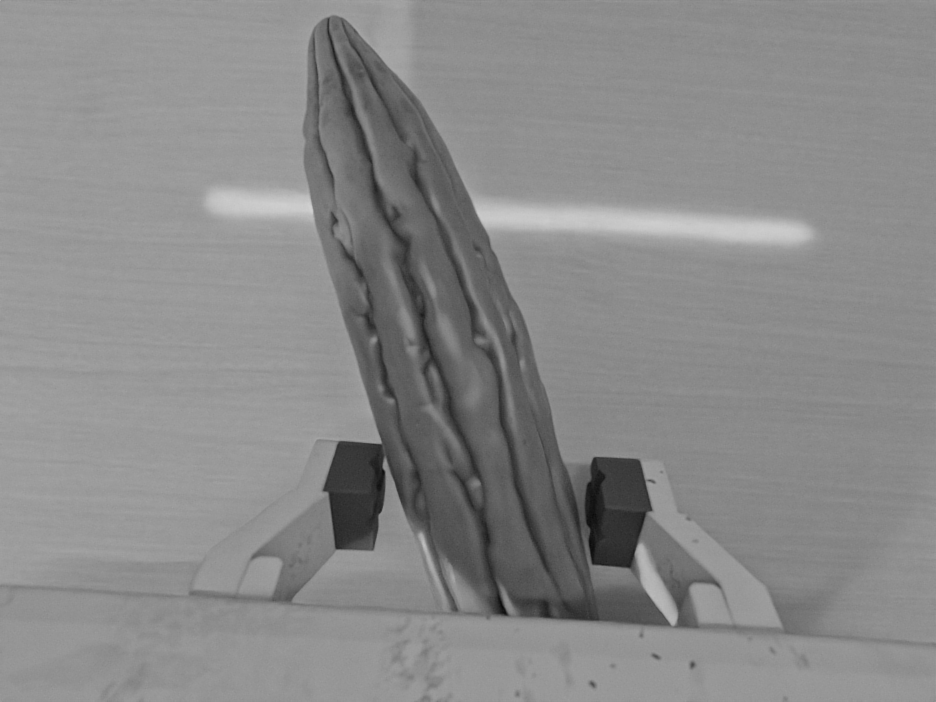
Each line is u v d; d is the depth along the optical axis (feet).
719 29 0.518
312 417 0.510
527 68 0.509
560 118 0.513
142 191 0.495
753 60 0.520
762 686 0.283
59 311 0.495
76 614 0.299
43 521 0.501
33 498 0.500
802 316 0.532
